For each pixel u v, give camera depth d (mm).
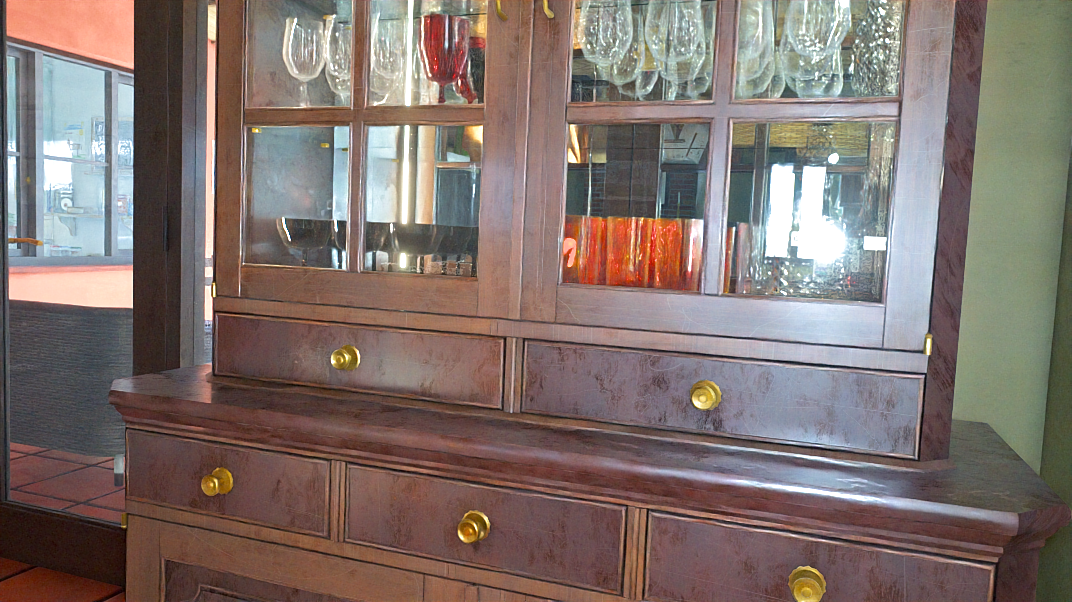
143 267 2168
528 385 1054
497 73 1043
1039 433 1469
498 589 970
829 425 929
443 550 992
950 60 865
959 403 1511
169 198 2124
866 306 908
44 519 2352
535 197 1035
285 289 1175
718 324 965
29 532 2377
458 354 1086
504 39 1037
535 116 1028
